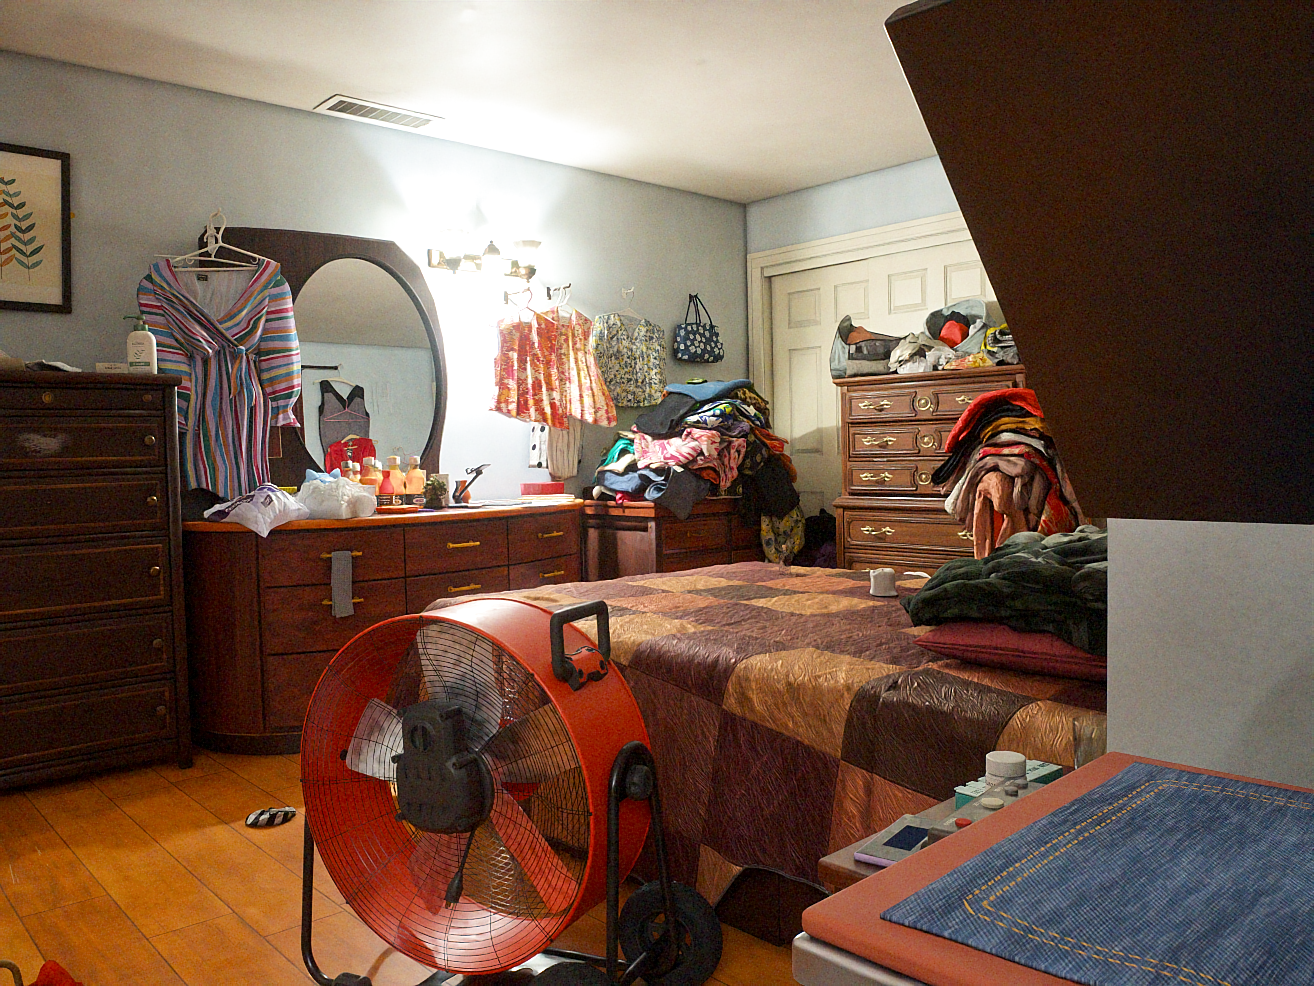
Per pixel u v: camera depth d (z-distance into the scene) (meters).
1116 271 0.319
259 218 3.930
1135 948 0.247
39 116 3.401
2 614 2.987
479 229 4.614
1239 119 0.266
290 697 3.465
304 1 3.067
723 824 2.078
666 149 4.723
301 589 3.465
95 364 3.541
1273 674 0.571
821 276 5.527
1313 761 0.557
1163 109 0.276
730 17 3.274
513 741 1.841
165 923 2.216
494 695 1.755
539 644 1.777
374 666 2.033
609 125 4.354
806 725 1.949
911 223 4.998
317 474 3.751
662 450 4.692
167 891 2.386
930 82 0.311
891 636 2.304
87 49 3.351
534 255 4.621
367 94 3.893
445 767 1.749
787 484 5.030
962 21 0.292
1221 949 0.244
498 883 2.419
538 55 3.558
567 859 2.558
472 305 4.595
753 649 2.204
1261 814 0.335
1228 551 0.587
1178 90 0.270
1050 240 0.325
